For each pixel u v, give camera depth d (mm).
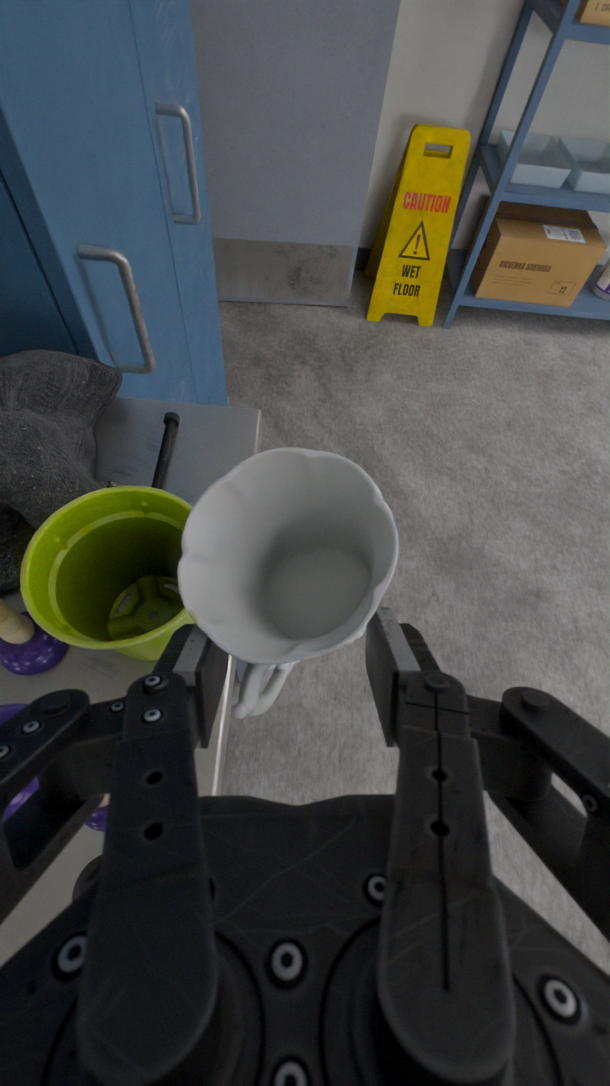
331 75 1332
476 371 1842
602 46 1482
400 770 66
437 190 1623
